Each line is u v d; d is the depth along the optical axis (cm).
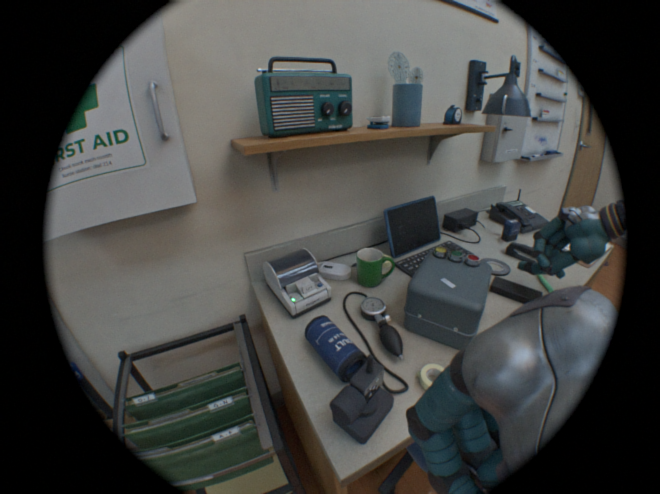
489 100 61.9
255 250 78.3
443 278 56.2
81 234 53.8
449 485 16.5
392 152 88.4
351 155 81.3
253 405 54.8
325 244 88.0
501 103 58.6
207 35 50.8
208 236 70.1
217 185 65.9
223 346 87.5
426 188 103.9
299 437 100.0
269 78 49.1
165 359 78.4
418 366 51.8
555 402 9.7
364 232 94.4
